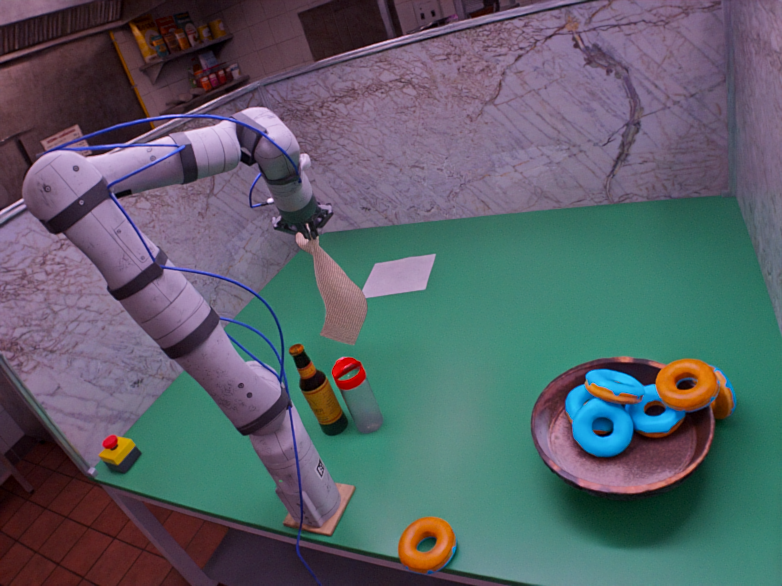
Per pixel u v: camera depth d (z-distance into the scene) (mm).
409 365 1280
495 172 1777
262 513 1010
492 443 999
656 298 1215
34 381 1160
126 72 3534
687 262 1296
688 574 680
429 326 1396
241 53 4222
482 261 1609
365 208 2062
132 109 3592
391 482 989
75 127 3191
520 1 3253
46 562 2074
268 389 787
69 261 1254
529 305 1344
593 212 1671
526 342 1224
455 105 1693
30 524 2316
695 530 730
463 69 1614
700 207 1505
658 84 1426
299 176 864
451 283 1551
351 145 1922
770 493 734
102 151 3382
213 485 1115
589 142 1600
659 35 1351
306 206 961
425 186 1909
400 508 932
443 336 1340
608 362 933
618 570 719
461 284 1530
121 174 681
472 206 1885
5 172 2790
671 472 757
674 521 754
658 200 1615
